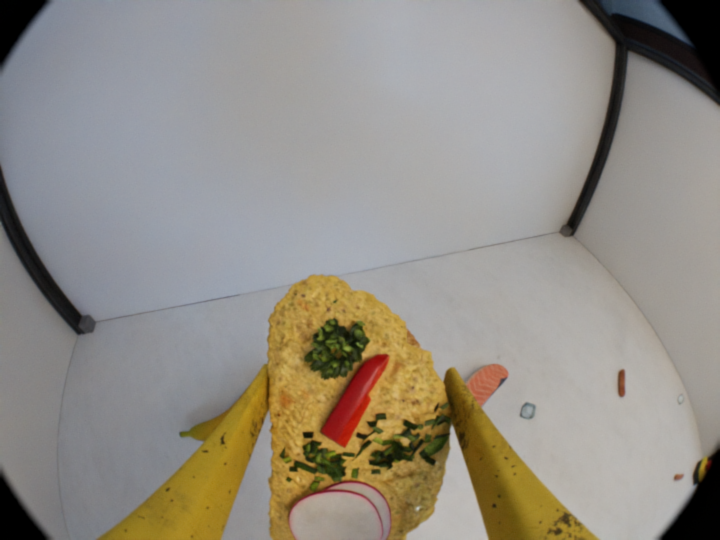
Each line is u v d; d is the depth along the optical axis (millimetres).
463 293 544
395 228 534
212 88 255
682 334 263
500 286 559
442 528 211
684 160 187
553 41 268
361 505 57
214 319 479
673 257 314
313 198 432
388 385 78
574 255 664
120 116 215
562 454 256
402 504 59
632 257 494
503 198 563
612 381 330
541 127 434
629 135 381
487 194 539
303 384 79
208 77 242
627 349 379
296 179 398
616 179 499
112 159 250
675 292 310
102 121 202
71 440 193
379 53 284
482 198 543
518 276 585
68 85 119
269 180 385
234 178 362
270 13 203
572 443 264
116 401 305
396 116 366
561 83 349
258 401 73
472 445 56
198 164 324
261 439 317
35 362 196
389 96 339
